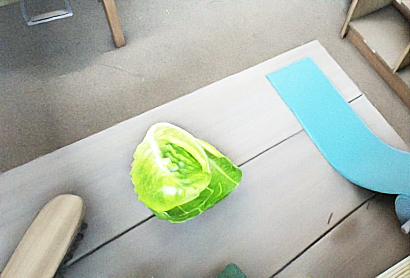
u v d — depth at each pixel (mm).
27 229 458
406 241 564
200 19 1890
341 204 575
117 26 1607
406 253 553
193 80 1662
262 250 508
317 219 552
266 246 512
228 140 593
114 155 537
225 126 607
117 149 543
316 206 563
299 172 590
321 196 575
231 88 654
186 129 587
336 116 670
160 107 599
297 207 555
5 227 454
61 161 515
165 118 590
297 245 523
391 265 537
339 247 535
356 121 673
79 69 1561
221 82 656
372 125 679
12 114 1384
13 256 405
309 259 516
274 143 610
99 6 1785
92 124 1434
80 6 1758
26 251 410
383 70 1919
